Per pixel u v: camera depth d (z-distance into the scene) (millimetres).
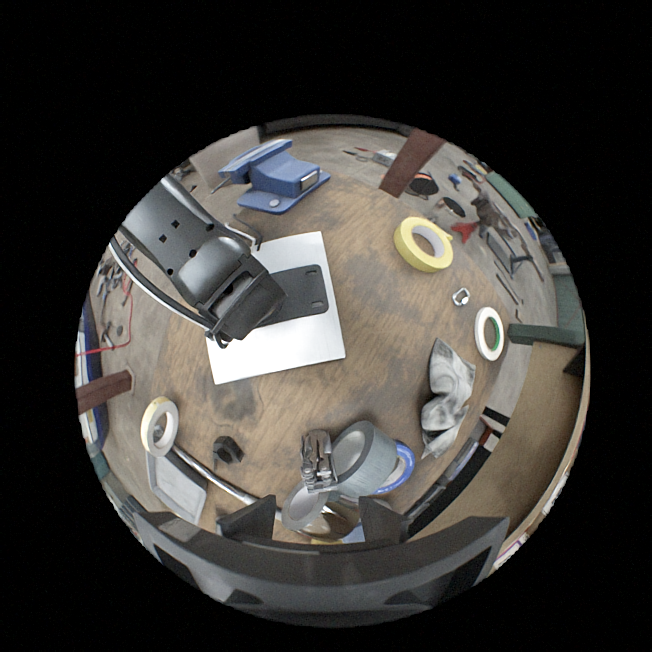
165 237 56
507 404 1358
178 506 312
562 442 73
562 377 119
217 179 582
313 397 305
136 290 812
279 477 325
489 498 188
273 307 158
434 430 292
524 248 656
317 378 301
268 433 308
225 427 299
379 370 308
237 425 301
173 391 277
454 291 299
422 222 238
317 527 209
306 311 262
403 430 331
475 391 339
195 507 325
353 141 694
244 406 296
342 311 288
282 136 554
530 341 248
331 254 271
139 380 964
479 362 329
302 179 181
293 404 304
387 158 704
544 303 1285
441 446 262
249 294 131
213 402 290
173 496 314
